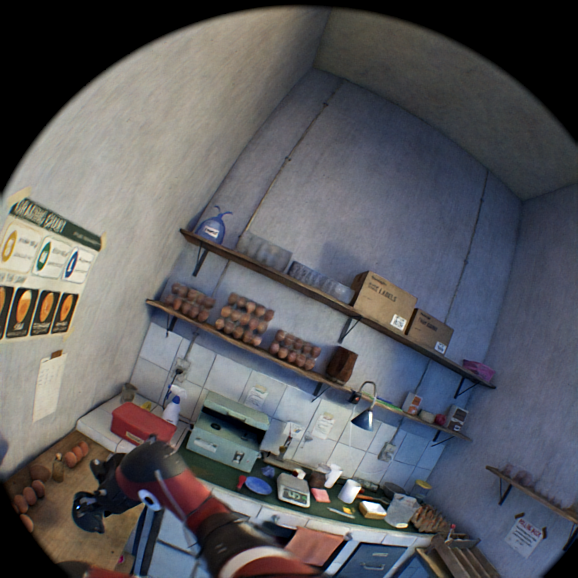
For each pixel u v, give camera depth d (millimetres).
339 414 1667
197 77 584
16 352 447
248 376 1571
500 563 902
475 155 1697
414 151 1644
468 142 1607
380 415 1716
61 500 526
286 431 1514
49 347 600
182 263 1479
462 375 1767
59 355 662
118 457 464
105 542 503
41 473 512
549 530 769
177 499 413
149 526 977
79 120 321
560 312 1263
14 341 429
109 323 969
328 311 1623
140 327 1346
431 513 1387
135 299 1139
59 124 276
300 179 1545
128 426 977
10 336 409
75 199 469
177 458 448
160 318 1480
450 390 1789
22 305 428
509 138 1311
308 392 1635
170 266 1402
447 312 1745
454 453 1703
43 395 615
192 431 1190
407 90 1403
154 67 395
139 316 1272
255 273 1547
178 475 431
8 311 381
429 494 1712
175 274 1477
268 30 653
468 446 1615
